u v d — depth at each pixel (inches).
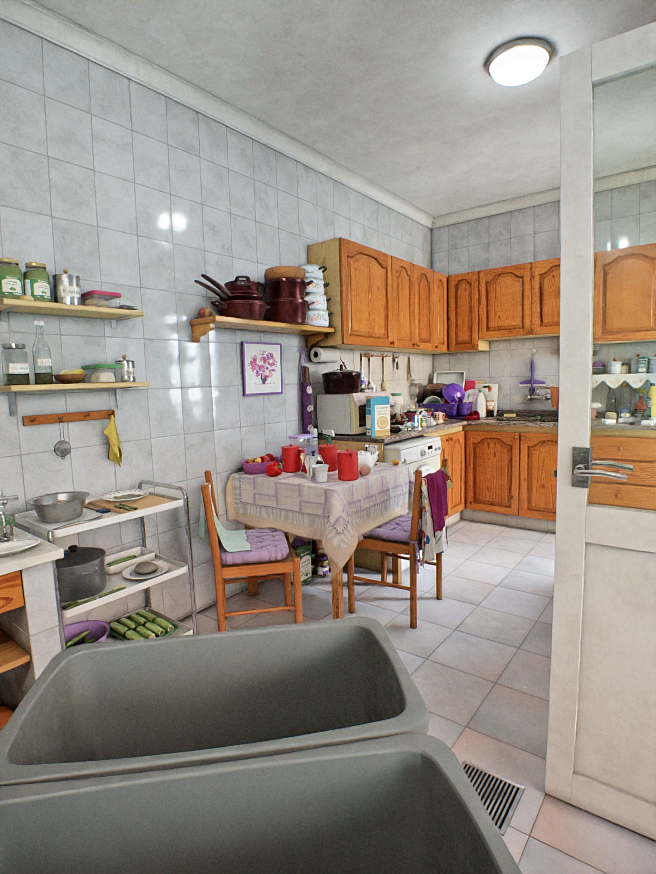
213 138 104.16
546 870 46.89
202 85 96.59
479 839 16.06
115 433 86.86
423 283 159.70
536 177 147.60
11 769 19.26
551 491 148.11
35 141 76.24
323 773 19.83
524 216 165.83
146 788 18.74
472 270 179.28
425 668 82.99
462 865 17.32
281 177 121.33
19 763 21.40
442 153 130.50
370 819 20.26
